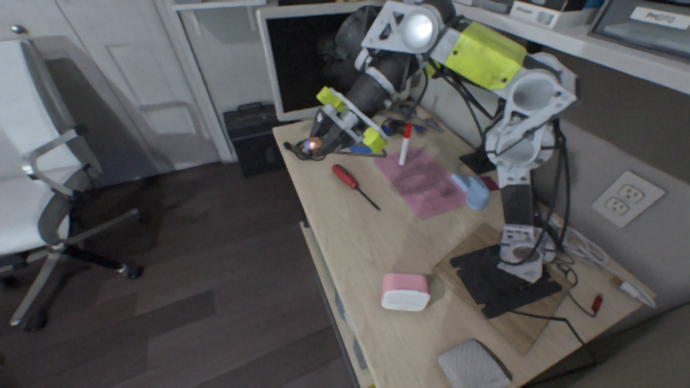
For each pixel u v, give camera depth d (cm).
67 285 128.5
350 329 97.5
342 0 120.9
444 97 97.2
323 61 77.0
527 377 43.4
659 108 47.8
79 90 137.4
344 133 38.5
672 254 51.5
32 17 114.8
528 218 40.0
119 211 161.8
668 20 29.6
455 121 95.4
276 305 123.2
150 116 158.9
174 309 121.3
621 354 42.4
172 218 158.5
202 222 156.7
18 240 87.1
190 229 153.0
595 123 57.2
